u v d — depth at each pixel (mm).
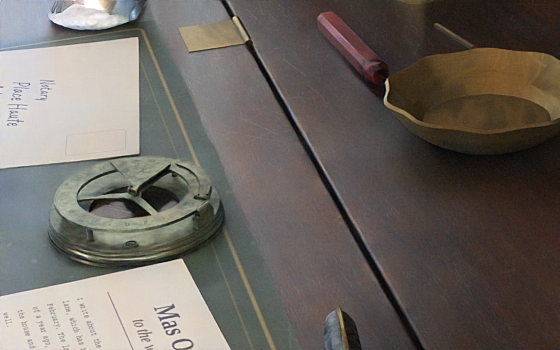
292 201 777
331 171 800
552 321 659
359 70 894
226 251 742
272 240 746
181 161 788
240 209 777
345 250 730
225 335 680
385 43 932
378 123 841
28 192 820
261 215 769
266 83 904
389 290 699
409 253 721
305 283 709
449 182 775
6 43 1005
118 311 706
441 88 848
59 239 758
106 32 1001
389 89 821
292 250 736
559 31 917
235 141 843
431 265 709
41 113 904
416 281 699
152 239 742
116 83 928
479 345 650
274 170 808
